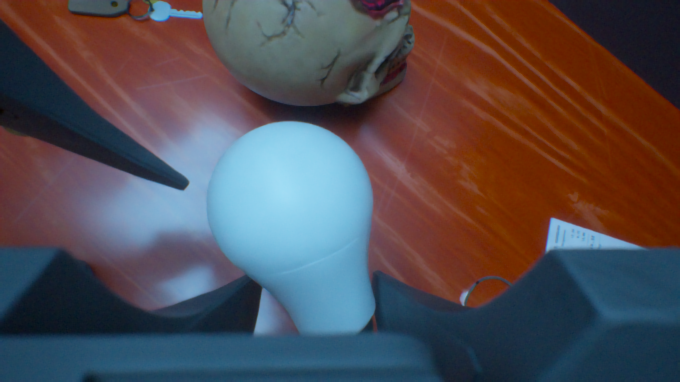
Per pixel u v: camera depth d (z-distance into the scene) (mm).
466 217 360
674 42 376
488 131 385
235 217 103
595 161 393
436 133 377
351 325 126
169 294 311
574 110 404
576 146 394
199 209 330
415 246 347
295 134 110
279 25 228
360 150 362
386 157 364
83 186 322
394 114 376
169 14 366
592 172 390
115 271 310
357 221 112
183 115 347
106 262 310
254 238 102
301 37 232
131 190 326
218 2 236
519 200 372
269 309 318
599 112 408
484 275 350
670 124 417
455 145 376
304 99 286
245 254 107
